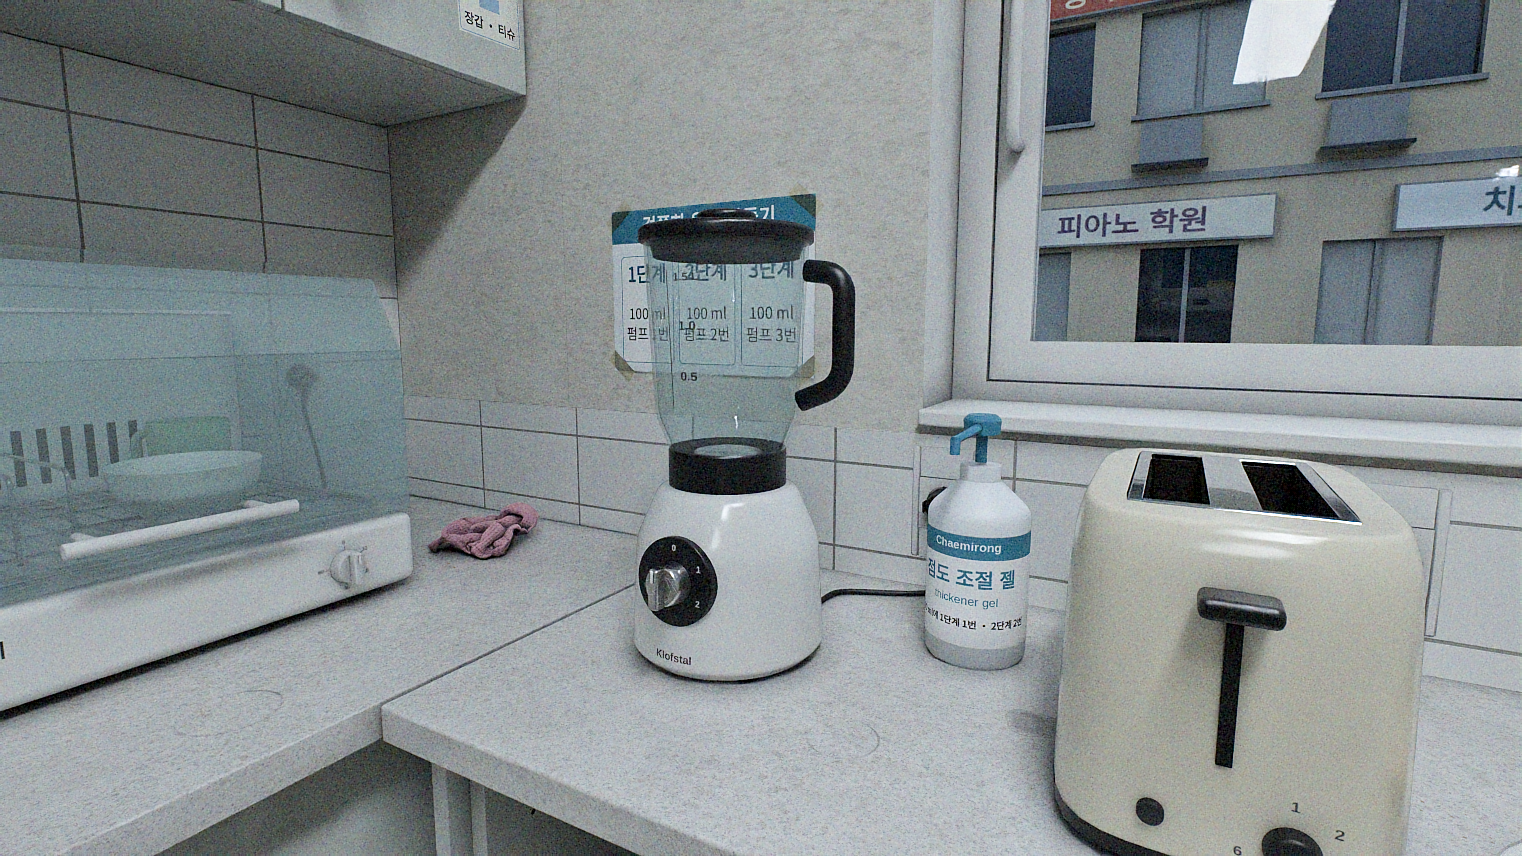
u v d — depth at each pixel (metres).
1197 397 0.774
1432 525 0.593
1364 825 0.340
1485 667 0.588
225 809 0.472
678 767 0.479
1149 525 0.377
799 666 0.620
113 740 0.509
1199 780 0.367
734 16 0.857
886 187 0.791
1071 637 0.415
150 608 0.598
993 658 0.610
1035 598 0.755
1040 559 0.749
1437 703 0.561
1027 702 0.562
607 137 0.967
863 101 0.793
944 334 0.858
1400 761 0.339
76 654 0.559
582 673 0.608
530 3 1.007
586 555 0.919
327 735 0.527
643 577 0.597
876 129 0.789
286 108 1.048
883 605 0.756
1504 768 0.479
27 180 0.819
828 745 0.504
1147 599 0.373
